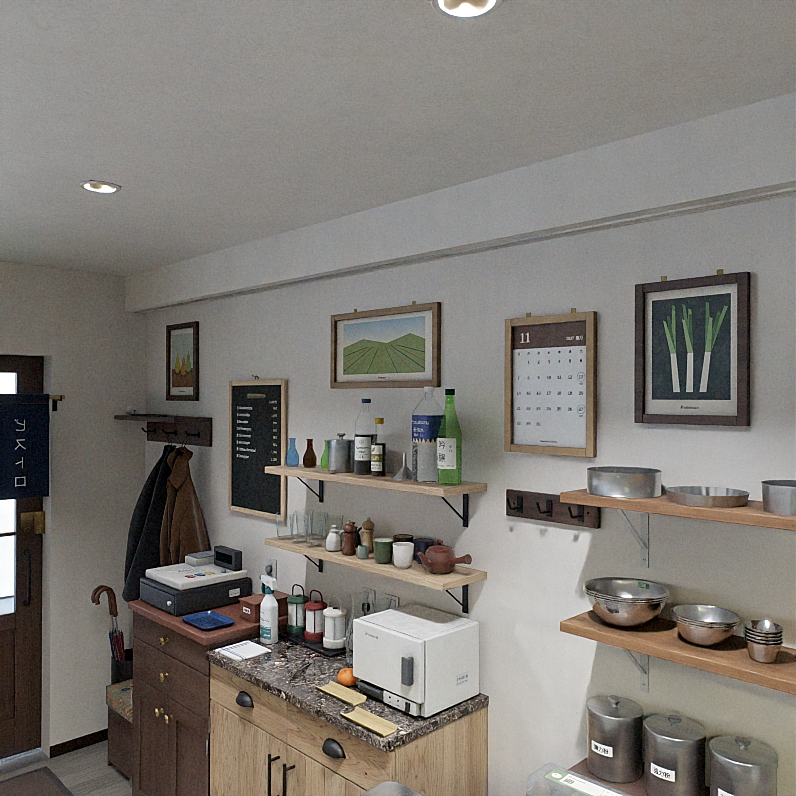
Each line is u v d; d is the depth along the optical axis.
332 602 2.856
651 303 1.904
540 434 2.151
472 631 2.256
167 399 3.810
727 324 1.764
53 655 3.700
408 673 2.096
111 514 3.908
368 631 2.253
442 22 1.273
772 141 1.588
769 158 1.592
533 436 2.169
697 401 1.815
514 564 2.226
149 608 3.050
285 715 2.347
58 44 1.358
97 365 3.856
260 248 3.018
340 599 2.681
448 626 2.237
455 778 2.183
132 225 2.789
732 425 1.743
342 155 1.974
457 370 2.396
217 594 3.058
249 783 2.495
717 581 1.785
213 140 1.862
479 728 2.262
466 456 2.366
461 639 2.219
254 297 3.265
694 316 1.822
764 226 1.712
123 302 3.955
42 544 3.784
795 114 1.555
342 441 2.598
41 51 1.385
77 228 2.842
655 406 1.895
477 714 2.255
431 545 2.395
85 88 1.551
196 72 1.473
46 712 3.720
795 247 1.663
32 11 1.242
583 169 1.925
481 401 2.322
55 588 3.707
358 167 2.076
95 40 1.342
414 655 2.109
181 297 3.504
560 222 1.975
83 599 3.805
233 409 3.356
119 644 3.735
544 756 2.144
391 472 2.619
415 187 2.271
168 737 2.919
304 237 2.801
